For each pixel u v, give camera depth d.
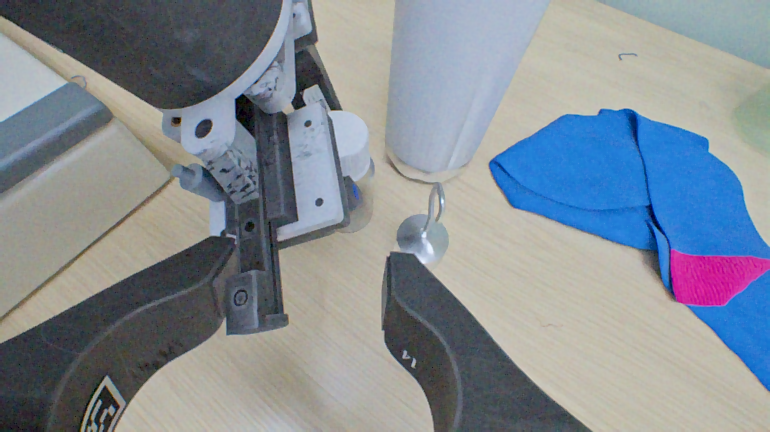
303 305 0.211
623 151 0.265
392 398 0.189
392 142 0.230
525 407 0.065
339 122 0.168
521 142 0.267
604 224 0.236
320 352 0.199
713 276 0.222
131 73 0.077
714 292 0.217
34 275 0.199
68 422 0.060
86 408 0.066
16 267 0.188
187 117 0.089
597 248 0.238
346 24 0.343
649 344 0.209
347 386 0.191
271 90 0.091
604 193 0.247
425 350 0.085
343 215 0.100
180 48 0.074
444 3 0.130
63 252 0.206
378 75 0.310
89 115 0.177
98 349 0.069
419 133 0.200
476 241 0.237
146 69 0.076
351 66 0.314
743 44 0.353
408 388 0.192
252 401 0.186
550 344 0.207
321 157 0.104
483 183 0.260
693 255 0.233
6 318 0.200
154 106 0.093
